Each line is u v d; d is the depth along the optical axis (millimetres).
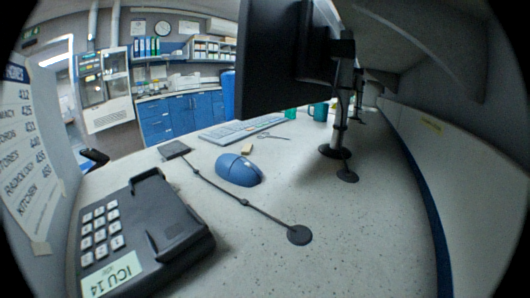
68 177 156
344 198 222
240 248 151
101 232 98
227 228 177
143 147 1987
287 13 177
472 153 52
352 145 427
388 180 253
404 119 324
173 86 1831
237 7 2045
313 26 202
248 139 468
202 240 130
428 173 143
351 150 393
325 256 136
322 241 155
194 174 289
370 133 553
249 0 123
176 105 1845
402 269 93
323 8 254
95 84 1083
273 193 242
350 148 406
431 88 205
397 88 582
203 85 2563
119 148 1645
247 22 139
